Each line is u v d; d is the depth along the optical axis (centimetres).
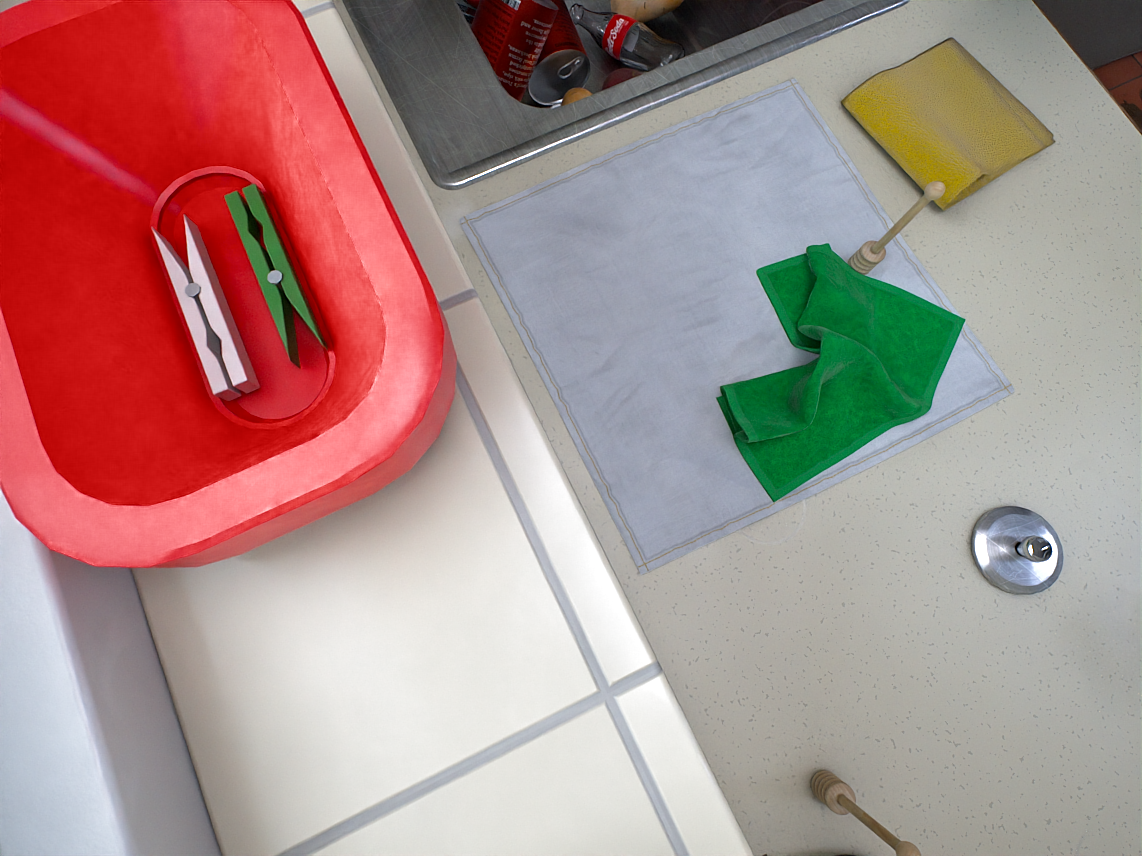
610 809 18.5
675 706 19.2
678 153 53.7
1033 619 44.9
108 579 19.2
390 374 15.9
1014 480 47.2
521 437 21.2
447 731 19.0
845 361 45.0
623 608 19.9
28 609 16.8
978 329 50.0
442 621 19.8
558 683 19.4
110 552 14.9
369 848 18.3
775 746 43.0
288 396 21.1
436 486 20.8
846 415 47.6
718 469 47.3
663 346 49.7
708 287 50.8
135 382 18.6
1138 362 49.4
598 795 18.6
